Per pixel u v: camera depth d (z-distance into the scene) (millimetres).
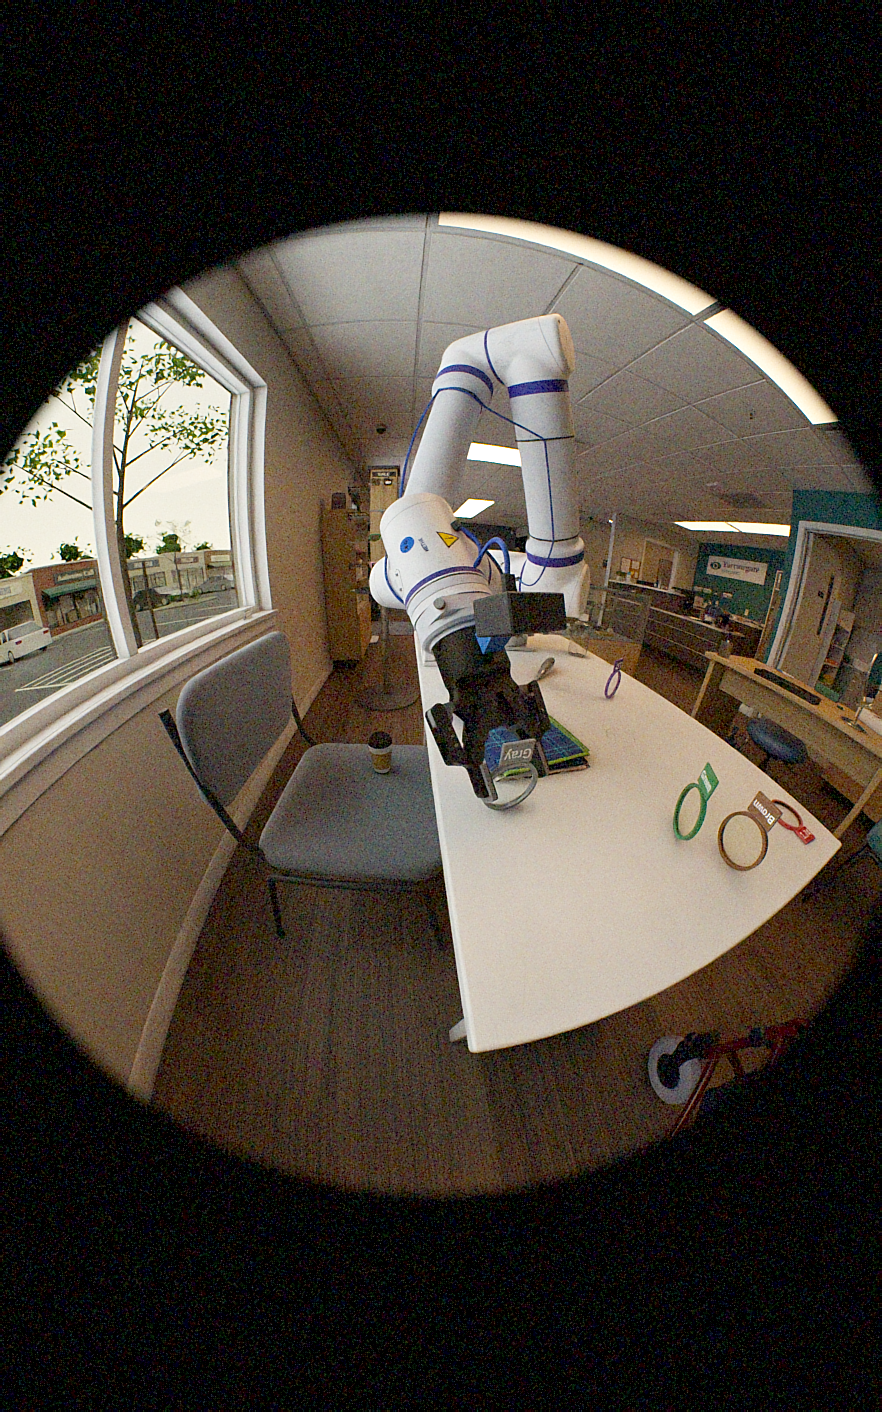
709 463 1560
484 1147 225
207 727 434
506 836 279
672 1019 421
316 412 1560
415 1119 294
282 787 1335
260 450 1026
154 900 513
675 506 3066
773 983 365
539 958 168
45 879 226
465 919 202
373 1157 197
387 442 2489
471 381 372
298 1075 357
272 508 1269
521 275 427
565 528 592
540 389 361
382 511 1602
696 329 389
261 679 616
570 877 232
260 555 1289
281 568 1504
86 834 359
